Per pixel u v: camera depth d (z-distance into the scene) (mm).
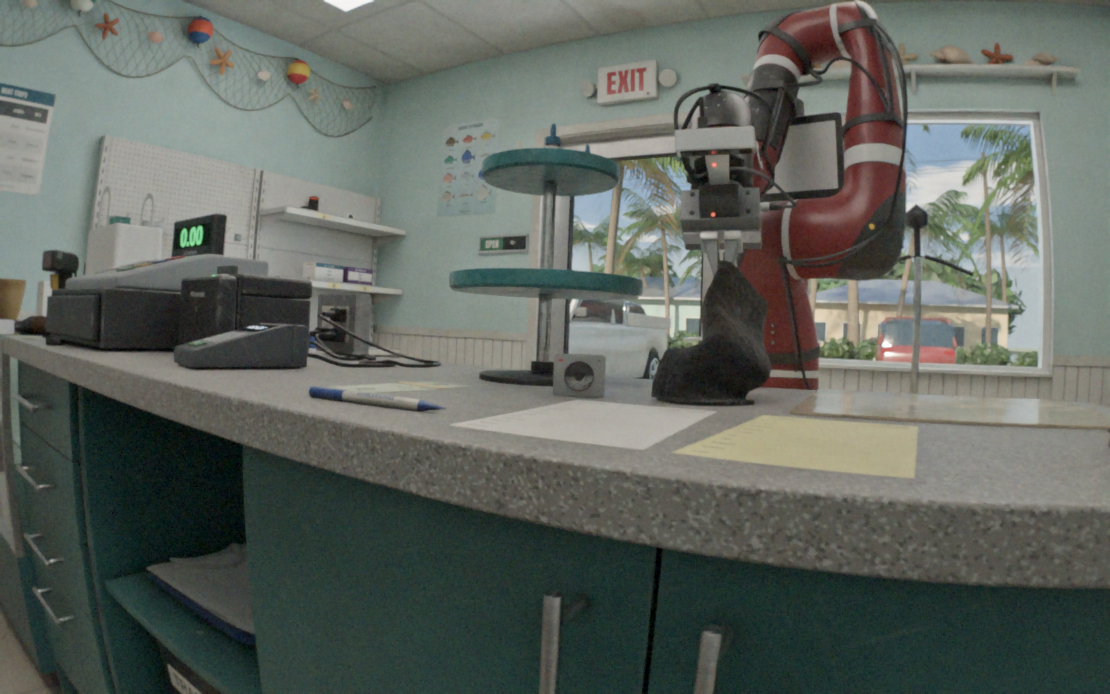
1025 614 238
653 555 346
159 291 939
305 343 818
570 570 372
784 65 985
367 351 1193
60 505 895
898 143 879
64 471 869
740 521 283
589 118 3160
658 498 305
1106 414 471
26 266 2023
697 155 686
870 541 251
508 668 393
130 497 924
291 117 3264
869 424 476
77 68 2123
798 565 268
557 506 333
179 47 2581
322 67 3422
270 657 535
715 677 283
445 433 395
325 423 428
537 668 382
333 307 1192
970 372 2205
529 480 342
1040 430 416
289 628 516
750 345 633
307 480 498
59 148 2109
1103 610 213
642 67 2962
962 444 372
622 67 3017
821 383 2559
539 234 3277
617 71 3031
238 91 2933
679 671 333
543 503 337
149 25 2410
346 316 1171
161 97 2539
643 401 631
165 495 989
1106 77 1865
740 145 651
